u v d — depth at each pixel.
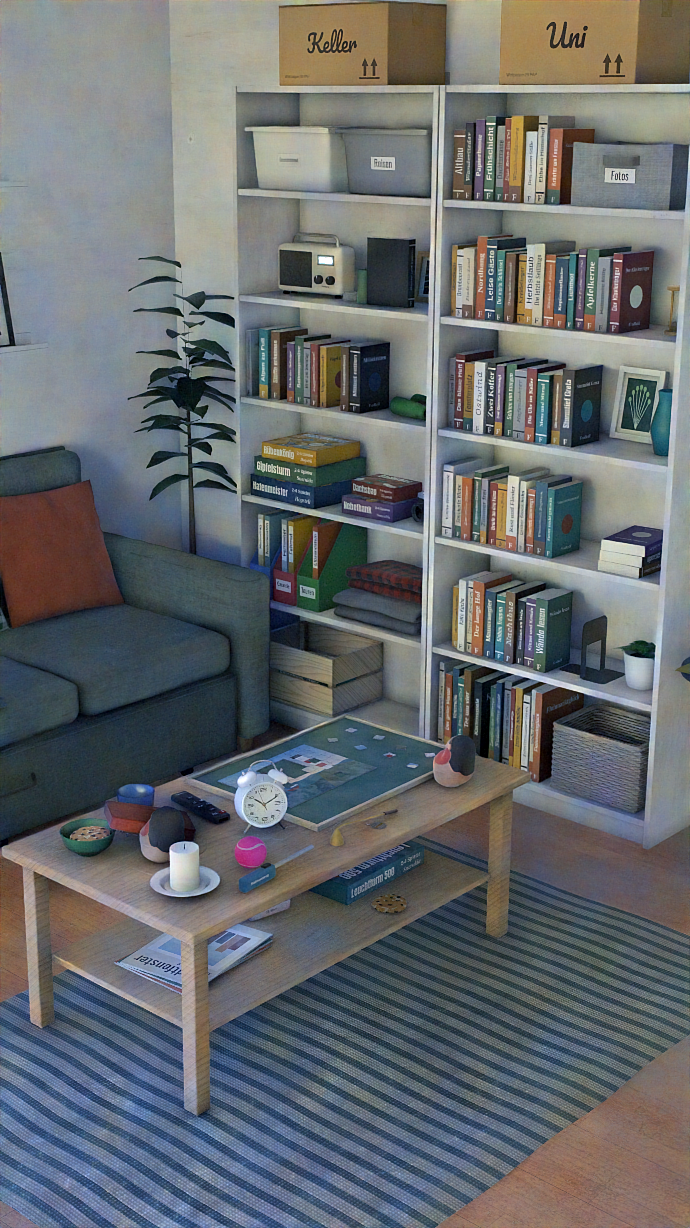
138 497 5.899
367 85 4.713
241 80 5.418
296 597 5.386
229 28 5.404
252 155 5.142
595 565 4.600
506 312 4.587
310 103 5.217
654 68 4.205
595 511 4.833
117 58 5.445
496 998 3.835
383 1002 3.815
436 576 4.942
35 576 5.107
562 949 4.060
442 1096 3.457
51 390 5.514
